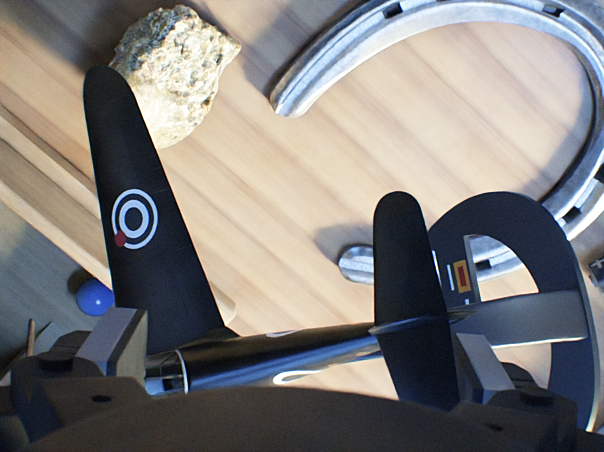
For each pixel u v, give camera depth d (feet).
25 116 1.549
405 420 0.259
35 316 1.617
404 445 0.243
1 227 1.566
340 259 1.620
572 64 1.536
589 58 1.513
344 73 1.514
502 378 0.604
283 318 1.670
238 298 1.656
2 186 1.426
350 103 1.550
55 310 1.614
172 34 1.408
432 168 1.587
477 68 1.535
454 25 1.513
